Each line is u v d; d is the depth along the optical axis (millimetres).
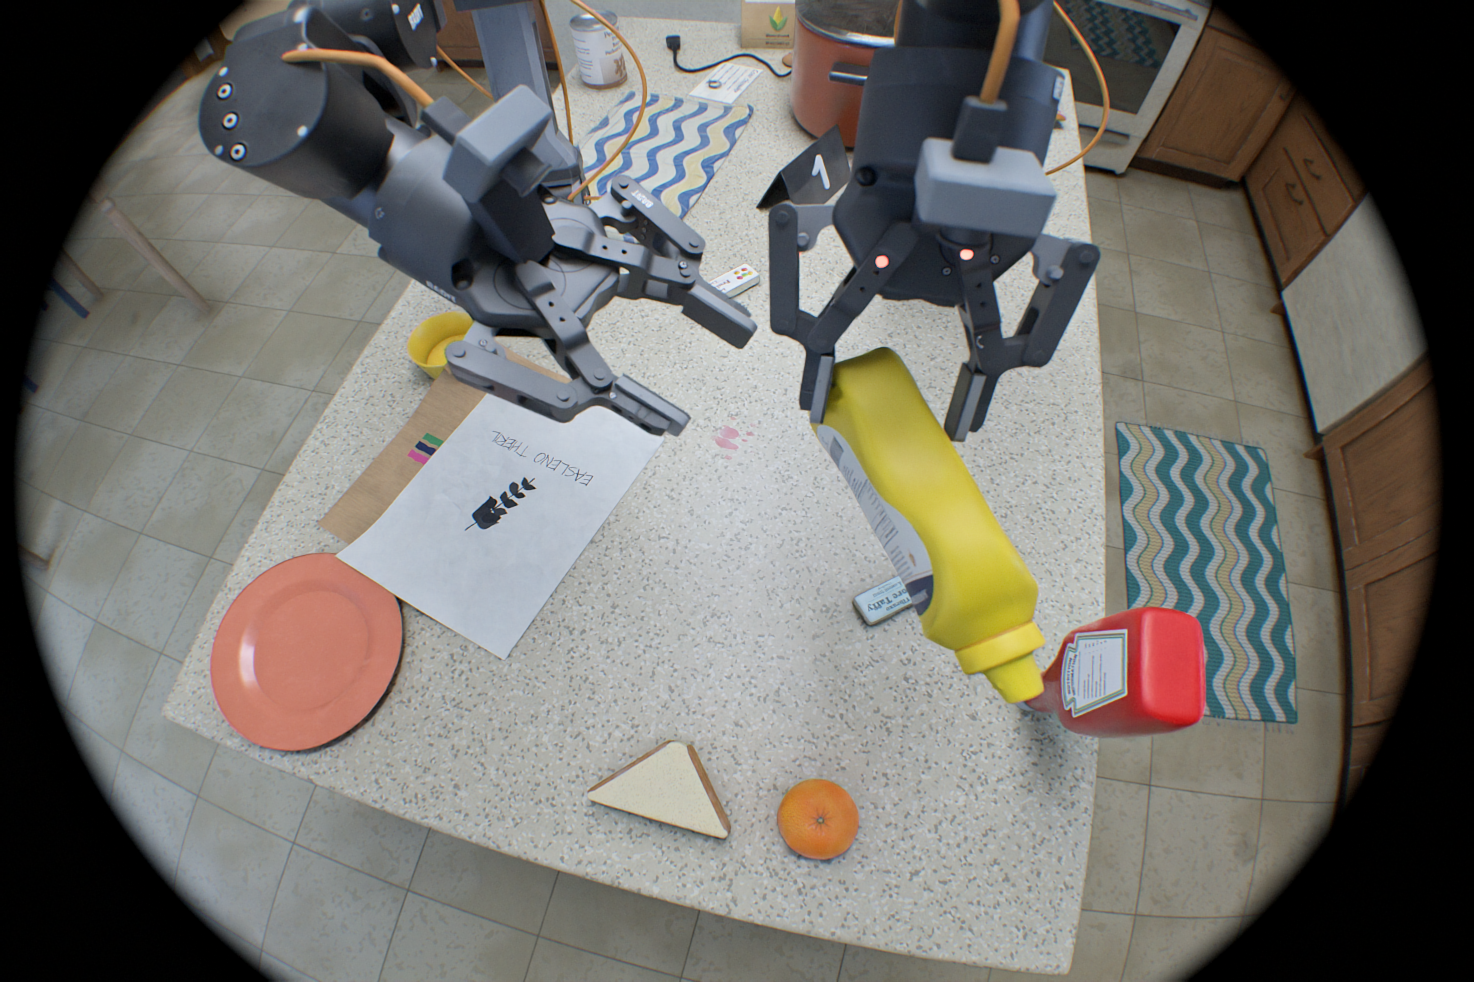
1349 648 1340
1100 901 1147
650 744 505
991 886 446
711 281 721
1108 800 1243
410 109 274
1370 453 1319
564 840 470
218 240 2172
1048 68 192
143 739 1322
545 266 275
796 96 834
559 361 290
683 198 805
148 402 1811
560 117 919
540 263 275
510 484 618
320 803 1271
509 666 536
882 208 241
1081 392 658
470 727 512
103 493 1656
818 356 280
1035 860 453
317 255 2090
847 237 250
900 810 476
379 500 614
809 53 752
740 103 896
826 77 759
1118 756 1285
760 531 591
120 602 1493
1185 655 327
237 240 2162
